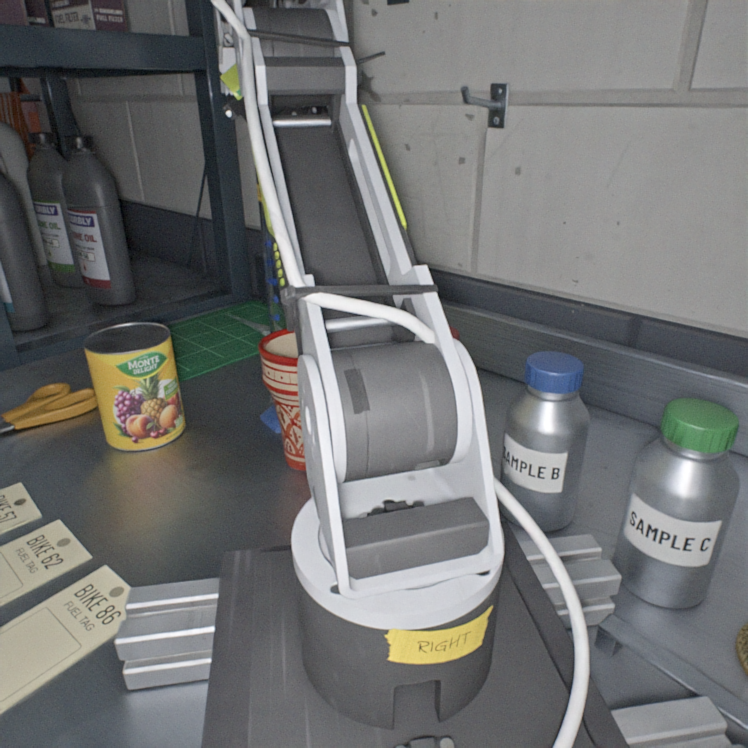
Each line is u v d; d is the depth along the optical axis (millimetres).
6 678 340
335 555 221
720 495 344
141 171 1172
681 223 541
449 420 236
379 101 730
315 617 242
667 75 511
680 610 382
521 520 280
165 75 1013
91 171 860
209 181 938
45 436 583
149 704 326
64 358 755
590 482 507
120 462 541
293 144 371
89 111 1238
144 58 783
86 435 584
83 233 895
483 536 238
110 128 1201
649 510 365
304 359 240
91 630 370
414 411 232
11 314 829
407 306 274
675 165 529
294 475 520
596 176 578
